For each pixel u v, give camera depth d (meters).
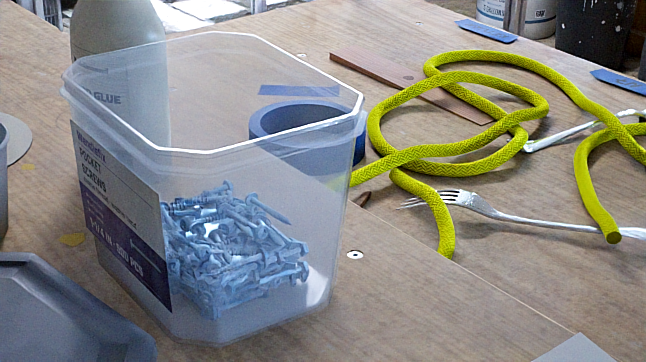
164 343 0.527
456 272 0.591
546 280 0.697
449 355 0.524
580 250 0.732
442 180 0.821
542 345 0.533
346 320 0.548
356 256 0.605
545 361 0.515
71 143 0.727
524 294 0.682
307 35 1.105
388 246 0.615
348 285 0.577
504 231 0.753
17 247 0.605
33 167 0.693
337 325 0.544
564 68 1.037
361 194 0.787
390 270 0.592
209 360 0.516
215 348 0.525
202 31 1.109
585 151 0.850
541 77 1.015
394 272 0.590
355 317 0.551
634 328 0.651
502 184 0.817
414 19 1.157
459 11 3.697
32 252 0.601
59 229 0.624
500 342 0.534
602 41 3.118
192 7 3.678
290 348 0.526
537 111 0.902
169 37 1.091
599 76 1.014
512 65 1.041
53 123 0.755
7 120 0.755
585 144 0.859
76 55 0.647
